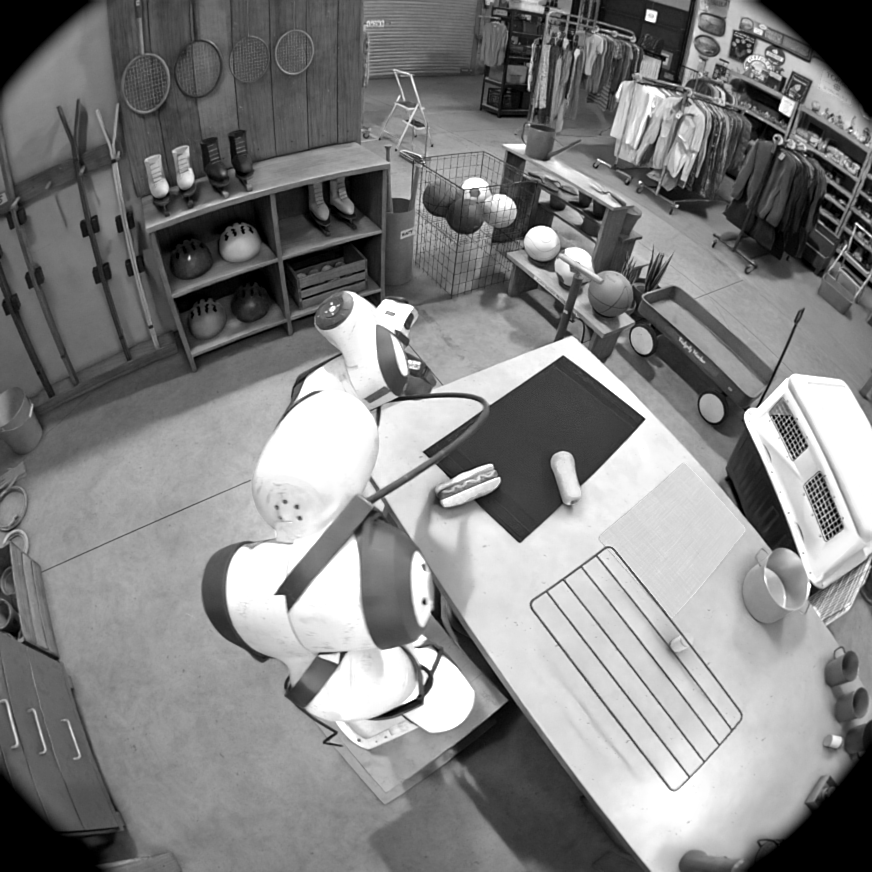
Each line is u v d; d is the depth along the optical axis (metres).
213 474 1.973
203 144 1.692
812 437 1.450
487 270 2.795
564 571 1.007
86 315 2.098
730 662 0.858
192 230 2.146
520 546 1.041
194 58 1.455
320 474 0.405
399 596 0.366
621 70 4.496
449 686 0.612
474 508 1.095
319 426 0.444
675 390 2.483
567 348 1.460
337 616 0.366
